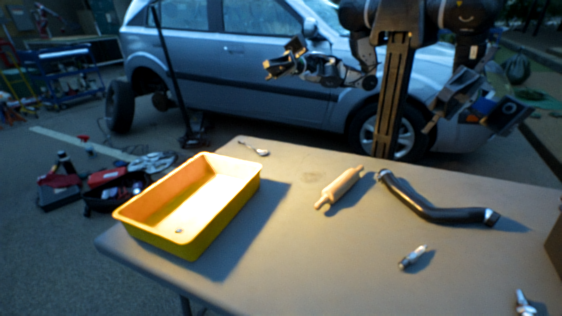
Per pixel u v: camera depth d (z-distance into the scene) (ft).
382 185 2.309
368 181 2.371
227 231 1.899
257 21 9.834
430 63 5.364
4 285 4.292
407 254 1.613
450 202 2.073
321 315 1.349
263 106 7.461
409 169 2.516
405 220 1.920
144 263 1.687
